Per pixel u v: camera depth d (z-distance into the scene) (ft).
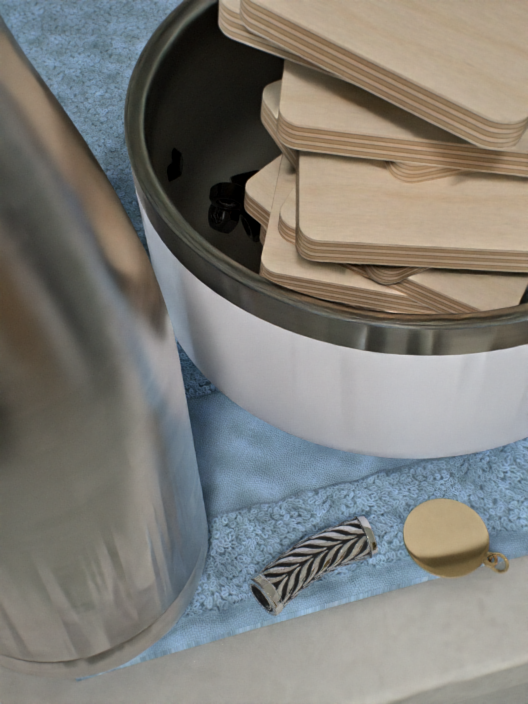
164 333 0.642
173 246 0.876
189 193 1.141
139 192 0.910
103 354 0.570
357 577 0.923
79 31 1.406
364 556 0.909
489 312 0.794
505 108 0.696
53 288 0.524
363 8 0.734
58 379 0.553
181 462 0.726
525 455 0.993
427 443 0.933
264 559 0.935
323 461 0.995
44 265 0.514
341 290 0.923
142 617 0.797
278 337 0.850
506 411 0.906
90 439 0.595
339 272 0.920
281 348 0.862
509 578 0.934
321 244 0.807
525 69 0.715
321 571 0.899
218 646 0.903
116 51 1.380
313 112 0.795
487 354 0.820
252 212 1.048
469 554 0.928
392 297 0.919
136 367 0.603
